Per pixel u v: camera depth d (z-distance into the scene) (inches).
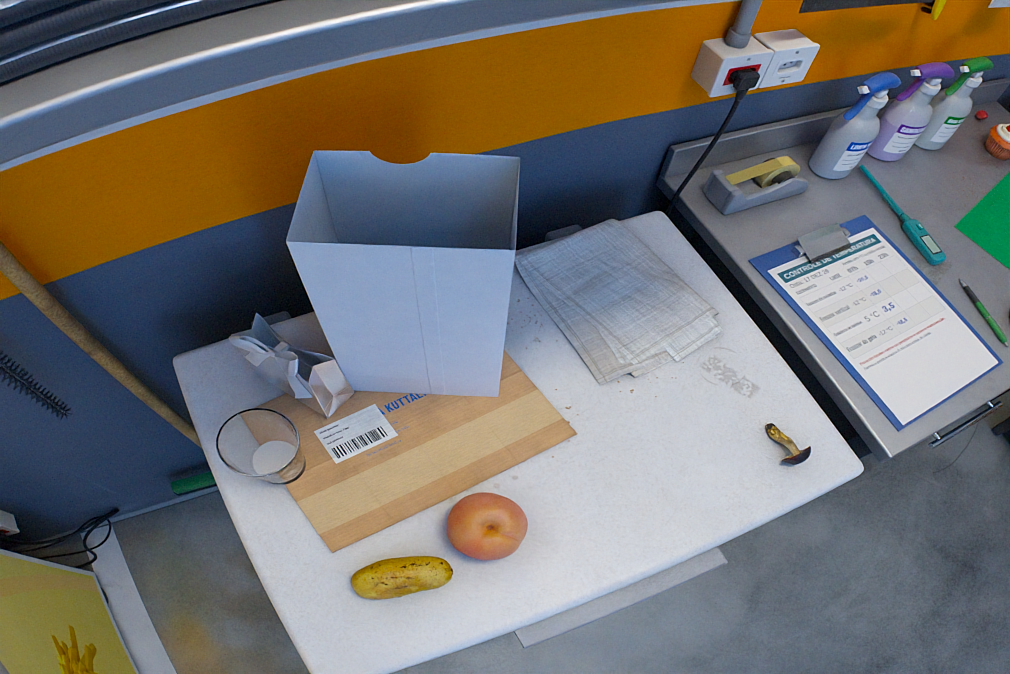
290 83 24.38
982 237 41.55
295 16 7.23
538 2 8.16
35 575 40.25
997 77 48.34
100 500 51.21
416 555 28.09
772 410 33.25
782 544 62.24
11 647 31.28
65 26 6.19
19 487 42.83
